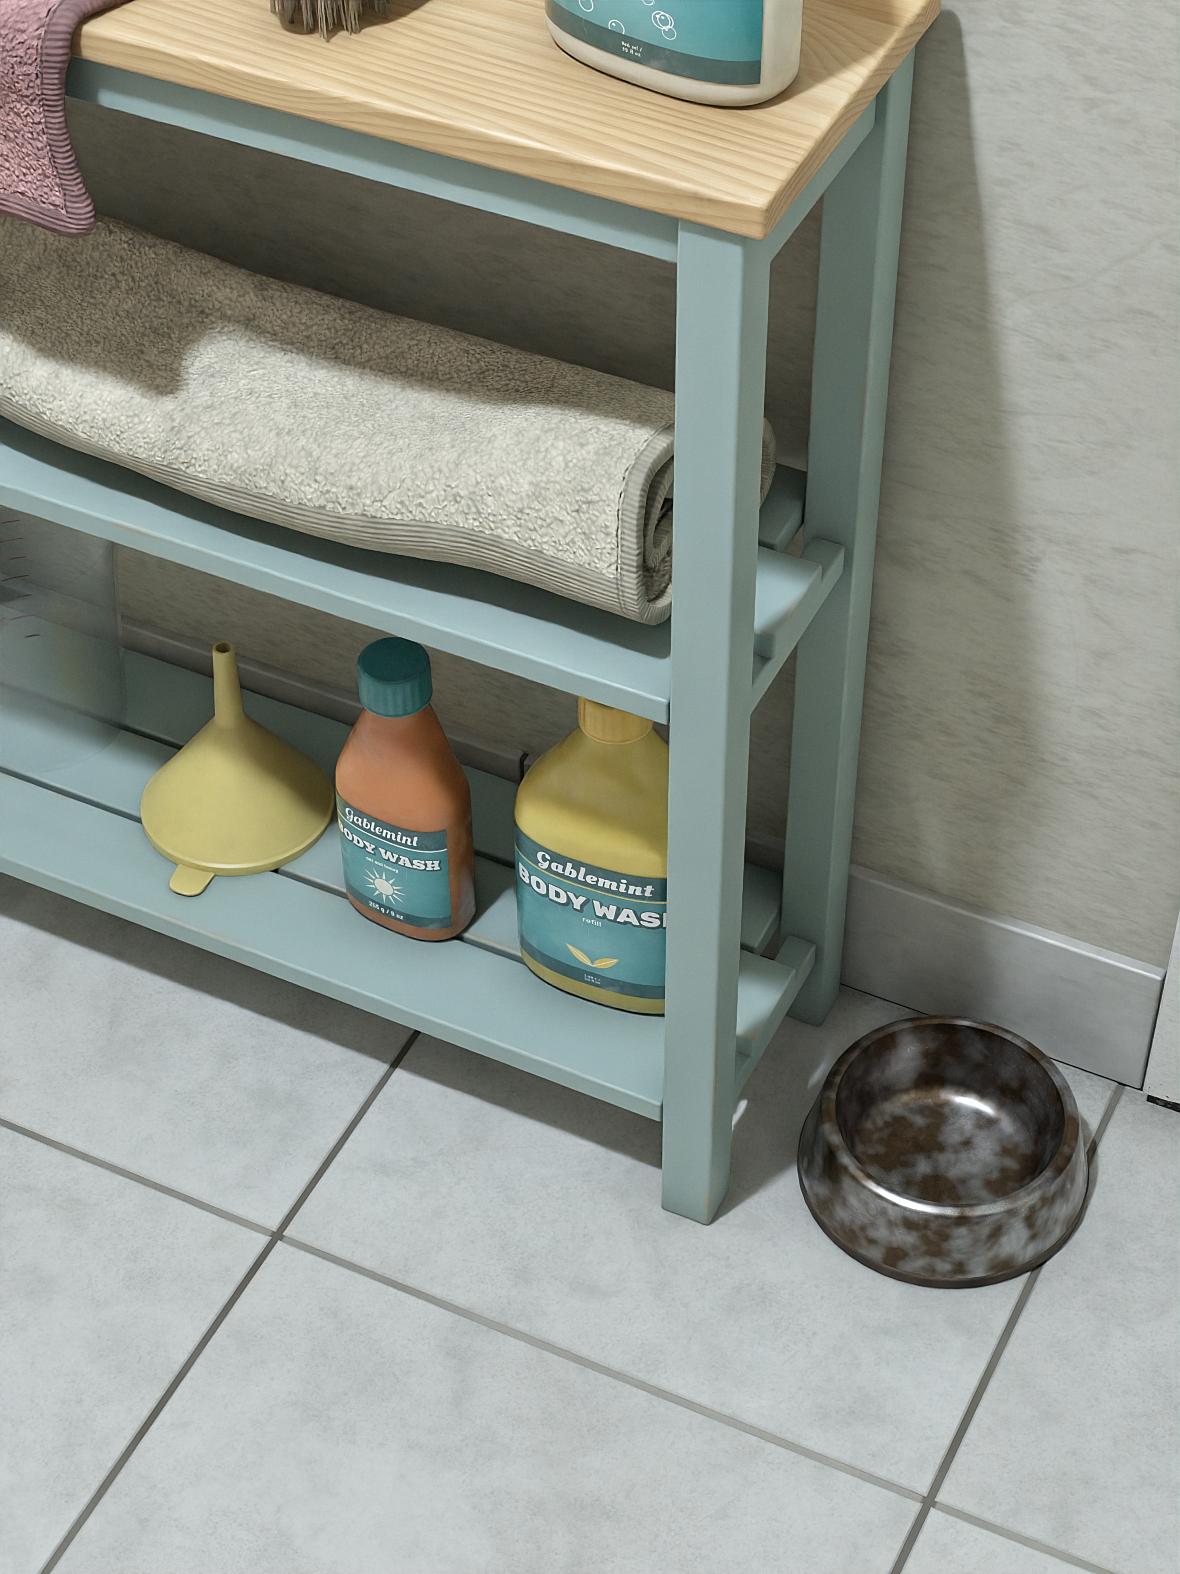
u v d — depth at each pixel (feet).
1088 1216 5.351
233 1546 4.879
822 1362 5.132
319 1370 5.125
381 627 4.648
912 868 5.465
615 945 5.181
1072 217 4.357
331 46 4.011
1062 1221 5.264
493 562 4.480
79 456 4.892
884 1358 5.137
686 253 3.858
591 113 3.888
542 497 4.403
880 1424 5.041
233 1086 5.577
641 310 4.859
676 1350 5.151
